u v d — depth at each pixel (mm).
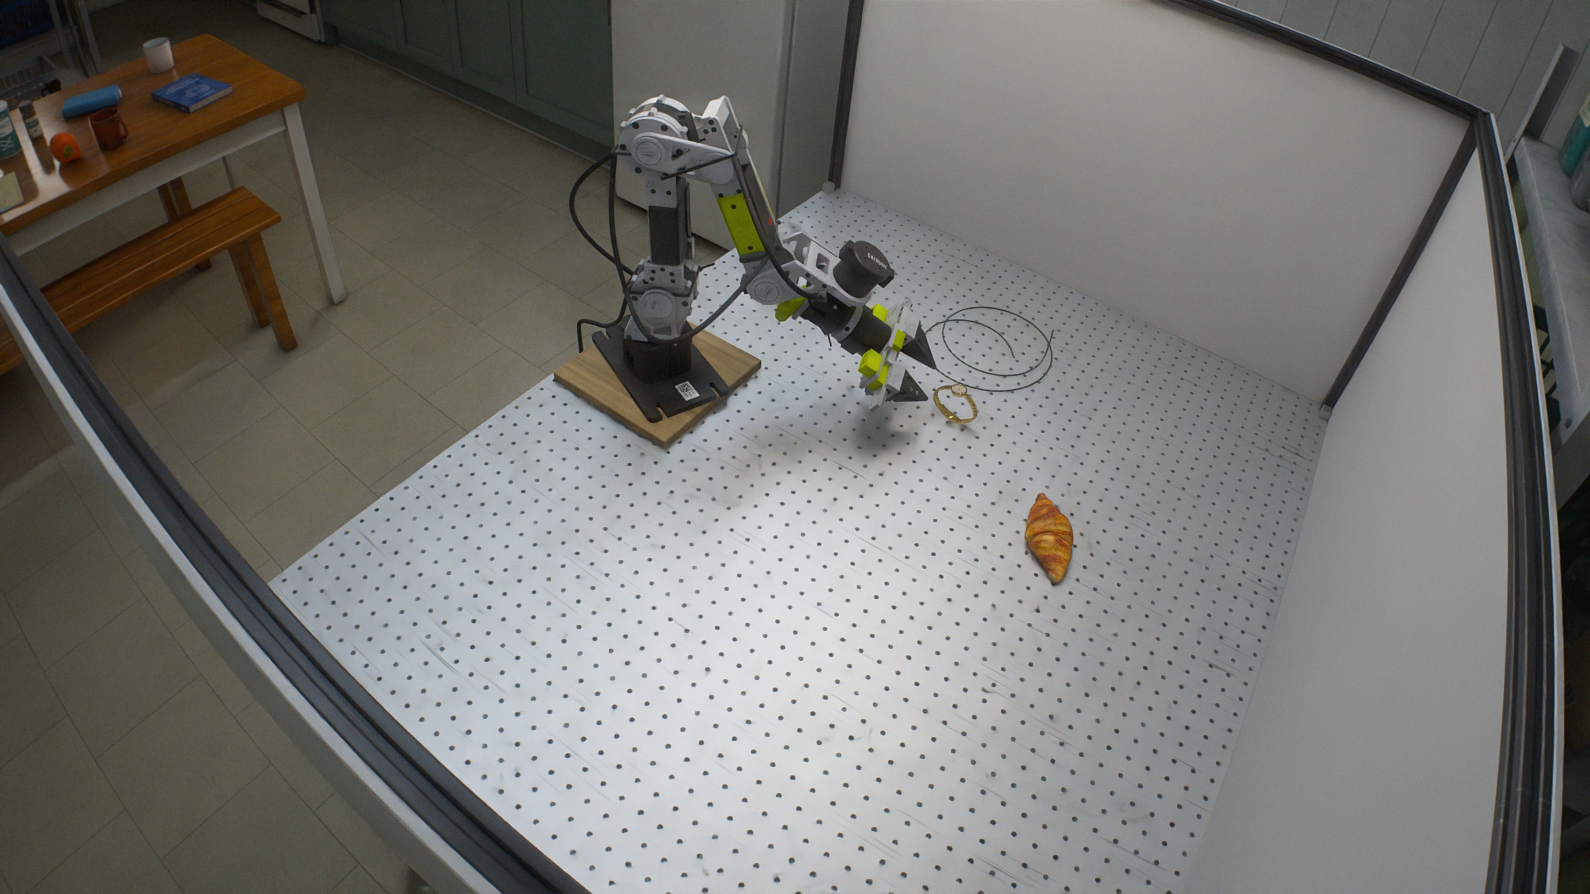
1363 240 1274
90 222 2699
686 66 2645
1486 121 1048
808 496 1159
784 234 1626
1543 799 311
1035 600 1075
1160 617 1075
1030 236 1607
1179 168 1386
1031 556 1129
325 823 1415
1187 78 1302
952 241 1684
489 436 1155
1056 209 1550
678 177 1106
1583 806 753
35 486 1816
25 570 1633
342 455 2112
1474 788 386
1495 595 483
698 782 841
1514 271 701
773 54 2447
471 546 1016
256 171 3083
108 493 584
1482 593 504
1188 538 1184
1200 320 1506
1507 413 554
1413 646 579
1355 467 1057
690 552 1063
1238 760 892
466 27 3331
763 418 1258
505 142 3446
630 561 1039
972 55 1479
